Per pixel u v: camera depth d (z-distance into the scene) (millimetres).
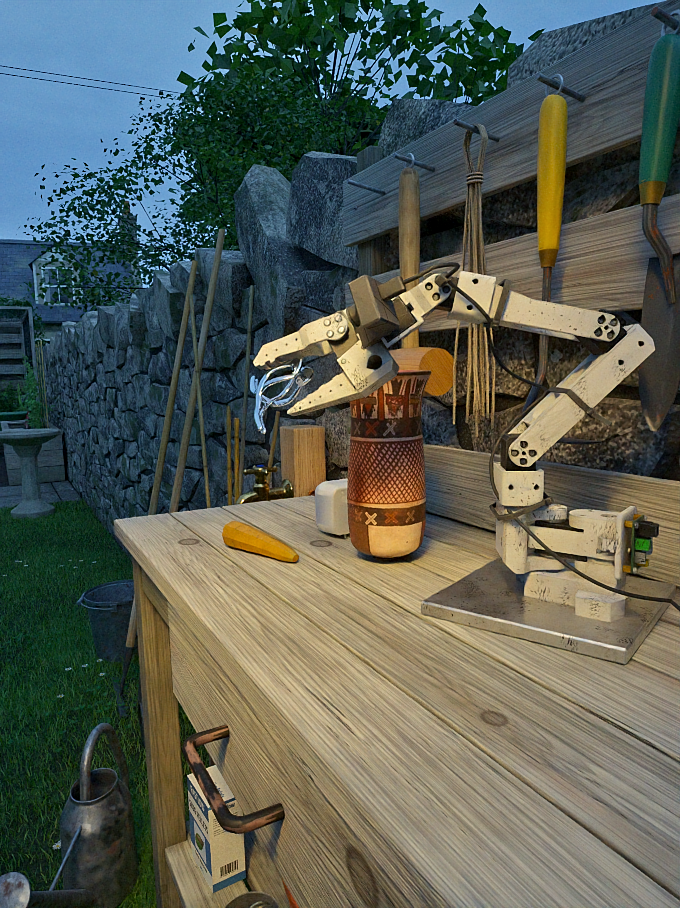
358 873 325
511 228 797
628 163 647
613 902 246
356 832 315
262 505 1008
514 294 501
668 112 496
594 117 618
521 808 301
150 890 1252
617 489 631
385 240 1025
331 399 532
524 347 812
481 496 812
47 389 7758
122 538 875
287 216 1383
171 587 633
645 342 494
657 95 498
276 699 407
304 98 7710
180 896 878
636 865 268
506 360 839
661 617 525
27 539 4014
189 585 632
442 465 878
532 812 298
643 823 289
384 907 303
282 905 849
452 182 810
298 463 1250
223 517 932
